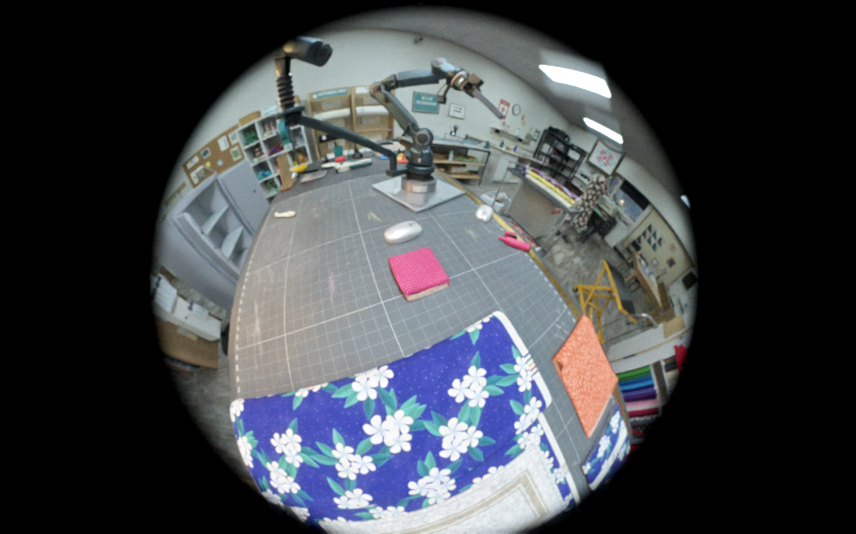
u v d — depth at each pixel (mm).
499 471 125
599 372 219
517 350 218
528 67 805
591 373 221
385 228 426
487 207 513
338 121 1463
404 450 127
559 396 205
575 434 143
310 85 792
